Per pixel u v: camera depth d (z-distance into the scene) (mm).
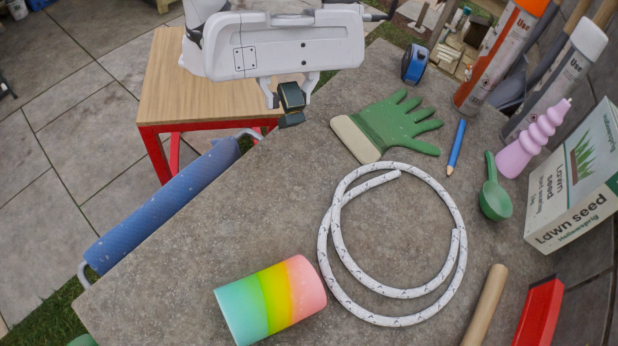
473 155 458
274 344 286
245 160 435
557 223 294
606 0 274
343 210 391
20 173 1228
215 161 445
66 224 1101
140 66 1727
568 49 305
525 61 776
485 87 456
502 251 346
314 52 333
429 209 393
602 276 195
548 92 362
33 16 2194
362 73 573
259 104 777
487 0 1139
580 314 197
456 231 359
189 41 779
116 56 1789
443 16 1364
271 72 332
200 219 376
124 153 1338
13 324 802
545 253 332
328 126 481
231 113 753
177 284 323
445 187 416
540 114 390
